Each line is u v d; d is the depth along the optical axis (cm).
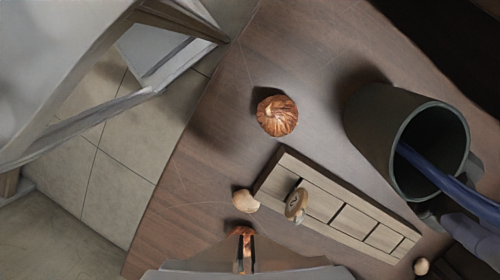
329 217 22.9
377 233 23.6
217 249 11.3
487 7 9.6
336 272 6.8
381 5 18.8
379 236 23.7
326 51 20.5
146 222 26.5
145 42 83.2
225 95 22.0
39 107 24.3
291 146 23.2
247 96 22.0
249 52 20.8
